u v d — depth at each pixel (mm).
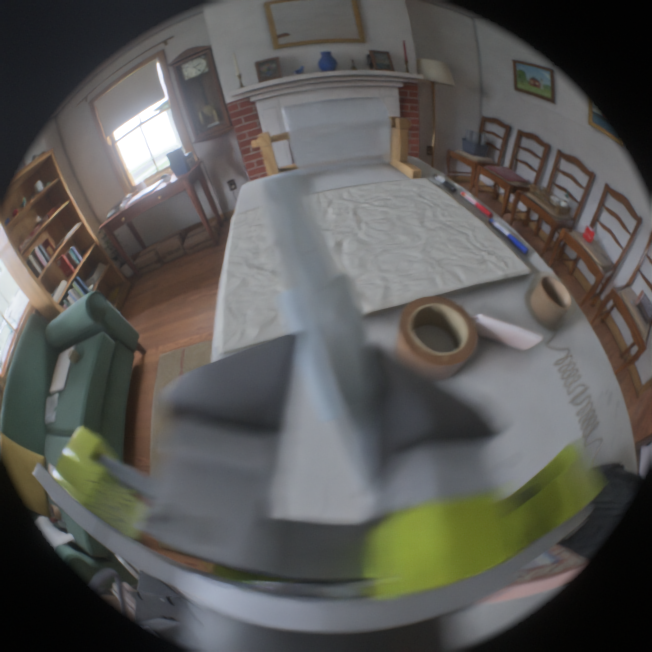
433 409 52
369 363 95
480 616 82
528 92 696
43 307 845
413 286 378
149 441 1014
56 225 956
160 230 2079
